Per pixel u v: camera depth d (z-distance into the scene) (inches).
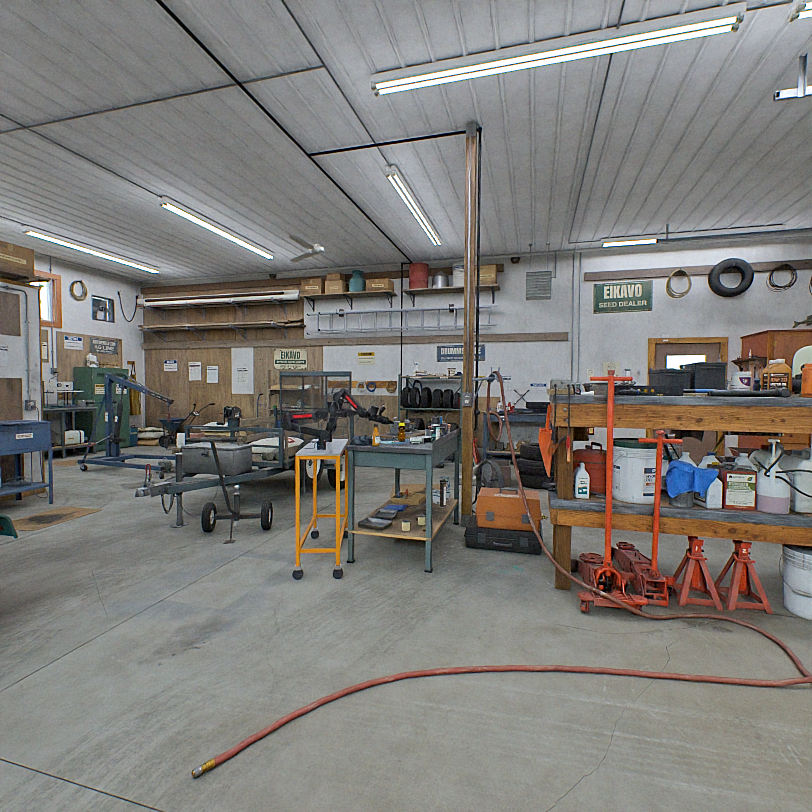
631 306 289.72
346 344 343.14
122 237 280.41
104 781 56.38
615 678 77.29
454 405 304.62
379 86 132.04
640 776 57.71
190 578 116.37
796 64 127.75
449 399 304.30
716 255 275.97
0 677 76.32
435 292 320.10
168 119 156.32
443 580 116.32
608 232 264.94
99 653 83.39
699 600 103.06
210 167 190.23
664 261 283.81
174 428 375.44
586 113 150.04
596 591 100.06
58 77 135.47
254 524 162.68
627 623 95.56
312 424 207.15
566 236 272.40
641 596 99.69
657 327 286.18
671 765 59.44
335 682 75.68
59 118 156.22
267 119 155.58
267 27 116.06
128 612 98.61
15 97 144.26
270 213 239.96
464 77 127.93
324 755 60.63
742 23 113.66
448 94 141.92
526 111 150.29
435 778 57.18
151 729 64.99
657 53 123.99
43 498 197.94
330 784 56.20
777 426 96.63
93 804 53.27
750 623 94.20
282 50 123.94
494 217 243.16
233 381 373.48
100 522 163.66
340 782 56.49
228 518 154.51
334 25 115.26
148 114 153.53
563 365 302.40
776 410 96.58
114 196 218.34
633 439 116.32
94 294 354.36
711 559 132.24
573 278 298.11
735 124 156.71
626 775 57.84
